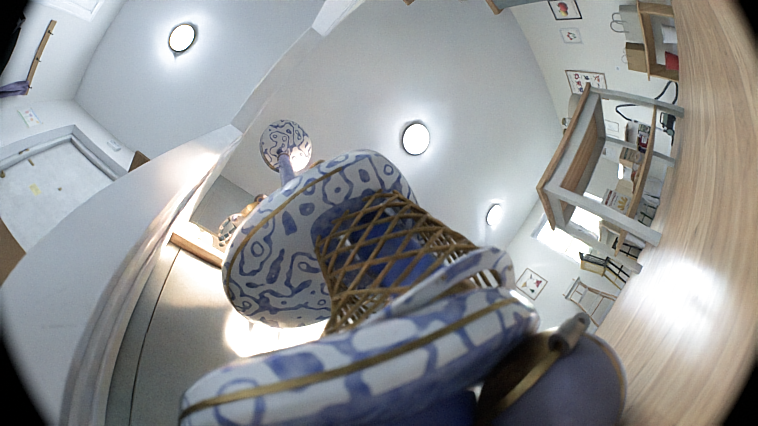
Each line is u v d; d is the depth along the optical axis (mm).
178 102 1535
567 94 3256
